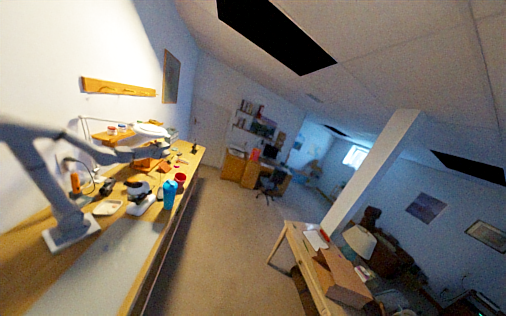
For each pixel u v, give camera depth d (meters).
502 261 1.693
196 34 1.667
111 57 0.715
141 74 0.990
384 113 1.374
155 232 0.647
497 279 1.699
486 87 0.587
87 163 0.714
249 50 1.445
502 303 1.625
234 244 1.690
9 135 0.295
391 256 2.072
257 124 3.088
